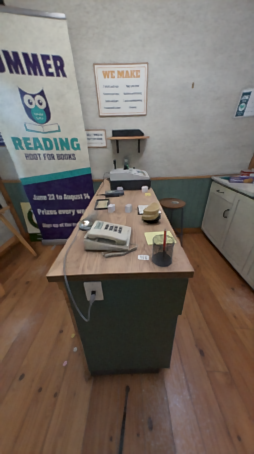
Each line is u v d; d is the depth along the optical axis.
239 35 1.486
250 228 1.445
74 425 0.897
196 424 0.891
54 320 1.323
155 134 1.792
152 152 1.881
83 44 1.477
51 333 1.243
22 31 1.329
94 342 0.838
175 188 2.092
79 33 1.452
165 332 0.804
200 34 1.468
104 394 0.968
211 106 1.688
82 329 0.780
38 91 1.471
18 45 1.359
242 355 1.117
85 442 0.859
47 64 1.396
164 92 1.623
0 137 1.797
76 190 1.897
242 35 1.487
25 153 1.703
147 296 0.671
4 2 1.405
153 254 0.653
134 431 0.873
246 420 0.913
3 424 0.930
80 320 0.745
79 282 0.623
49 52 1.367
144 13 1.411
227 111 1.714
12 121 1.575
